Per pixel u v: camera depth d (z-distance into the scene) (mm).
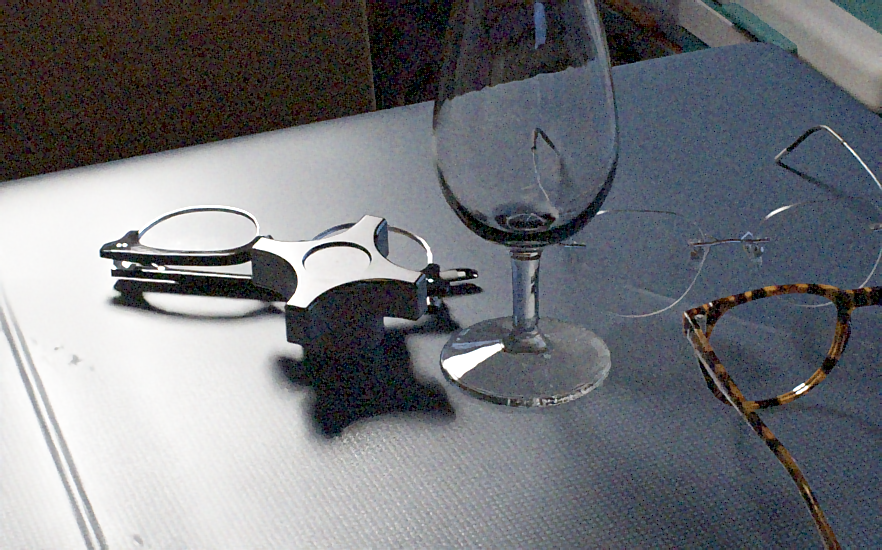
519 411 844
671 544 770
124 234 970
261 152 1030
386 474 810
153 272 930
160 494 802
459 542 774
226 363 878
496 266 941
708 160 1021
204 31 1124
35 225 976
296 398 855
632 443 824
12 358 885
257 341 892
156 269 932
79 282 936
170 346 890
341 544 774
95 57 1108
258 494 801
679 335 890
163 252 921
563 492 798
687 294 917
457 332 895
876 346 879
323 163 1022
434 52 2551
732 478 803
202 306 917
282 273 880
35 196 997
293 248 884
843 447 819
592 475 807
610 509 789
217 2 1123
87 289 931
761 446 821
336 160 1024
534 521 783
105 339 896
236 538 778
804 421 834
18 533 783
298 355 882
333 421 841
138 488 806
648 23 2606
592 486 801
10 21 1088
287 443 829
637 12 2628
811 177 1002
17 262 951
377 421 841
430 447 825
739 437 826
